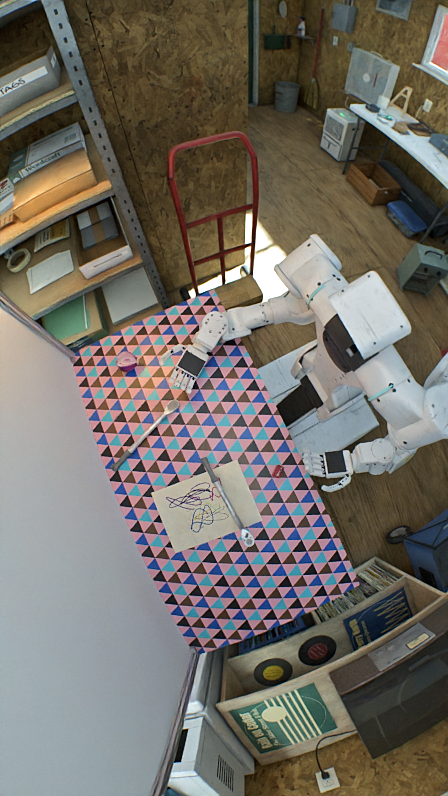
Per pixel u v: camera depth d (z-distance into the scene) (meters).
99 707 0.309
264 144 2.410
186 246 1.189
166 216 1.351
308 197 2.165
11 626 0.284
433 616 0.698
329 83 2.053
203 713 0.626
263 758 0.593
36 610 0.353
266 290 1.928
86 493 0.747
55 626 0.368
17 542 0.405
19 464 0.518
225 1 0.408
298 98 2.626
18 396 0.613
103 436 0.985
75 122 0.712
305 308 0.927
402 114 1.512
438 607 0.739
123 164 0.978
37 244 1.037
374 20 0.987
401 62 1.200
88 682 0.337
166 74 0.663
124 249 0.929
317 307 0.598
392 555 1.466
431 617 0.699
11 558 0.370
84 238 1.011
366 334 0.448
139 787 0.196
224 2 0.412
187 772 0.359
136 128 0.844
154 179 1.114
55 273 0.987
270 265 1.981
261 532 0.886
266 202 2.156
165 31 0.490
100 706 0.312
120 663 0.450
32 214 0.637
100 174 0.678
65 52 0.272
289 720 0.651
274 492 0.917
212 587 0.845
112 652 0.454
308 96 2.415
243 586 0.842
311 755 0.568
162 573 0.862
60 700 0.257
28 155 0.650
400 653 0.619
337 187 2.203
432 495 1.540
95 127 0.477
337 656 0.975
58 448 0.709
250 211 2.131
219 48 0.605
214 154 1.096
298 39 1.791
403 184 1.999
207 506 0.914
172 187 0.901
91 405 1.015
